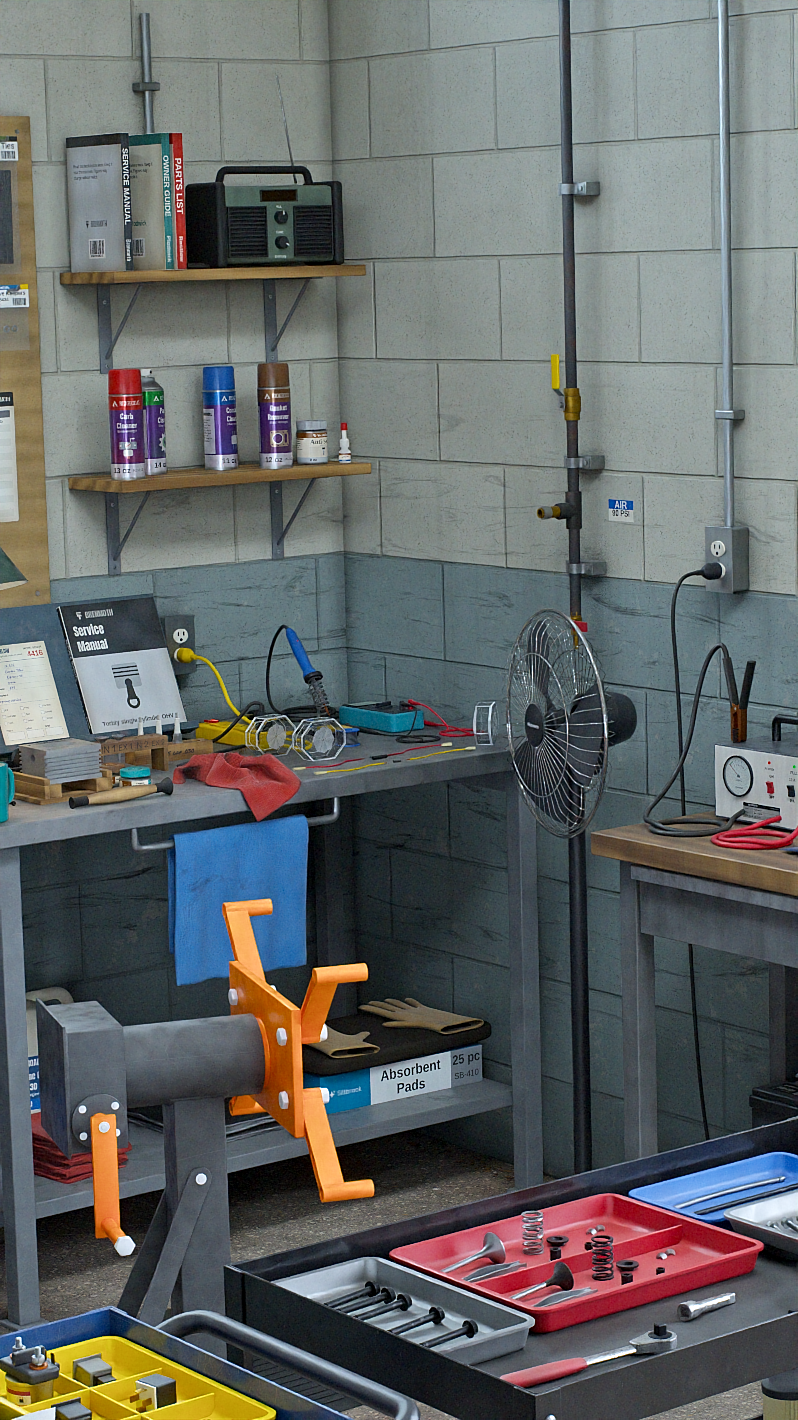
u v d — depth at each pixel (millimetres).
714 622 5711
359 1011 6731
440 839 6436
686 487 5731
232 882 5606
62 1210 5548
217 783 5620
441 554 6330
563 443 5992
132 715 6069
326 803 6545
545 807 5743
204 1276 4065
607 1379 2770
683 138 5637
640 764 5916
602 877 6041
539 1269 3153
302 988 6641
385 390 6419
